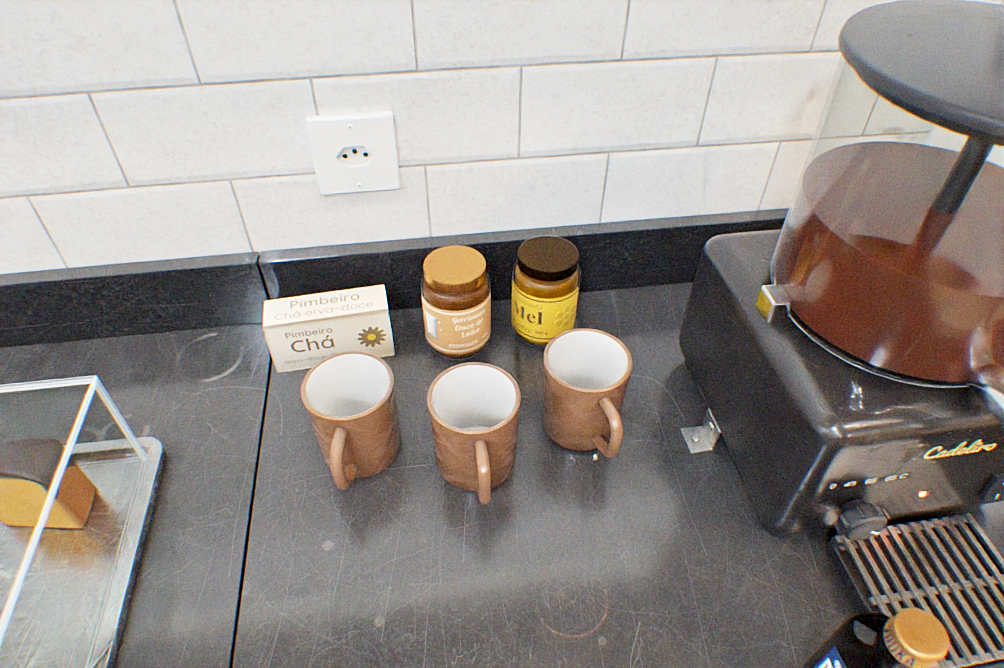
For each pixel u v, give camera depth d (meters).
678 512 0.598
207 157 0.646
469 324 0.691
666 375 0.719
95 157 0.628
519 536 0.580
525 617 0.529
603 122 0.684
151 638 0.514
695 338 0.666
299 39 0.582
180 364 0.726
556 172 0.718
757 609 0.534
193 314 0.749
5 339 0.734
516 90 0.646
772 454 0.533
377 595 0.541
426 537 0.579
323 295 0.711
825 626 0.524
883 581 0.524
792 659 0.506
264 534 0.580
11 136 0.601
